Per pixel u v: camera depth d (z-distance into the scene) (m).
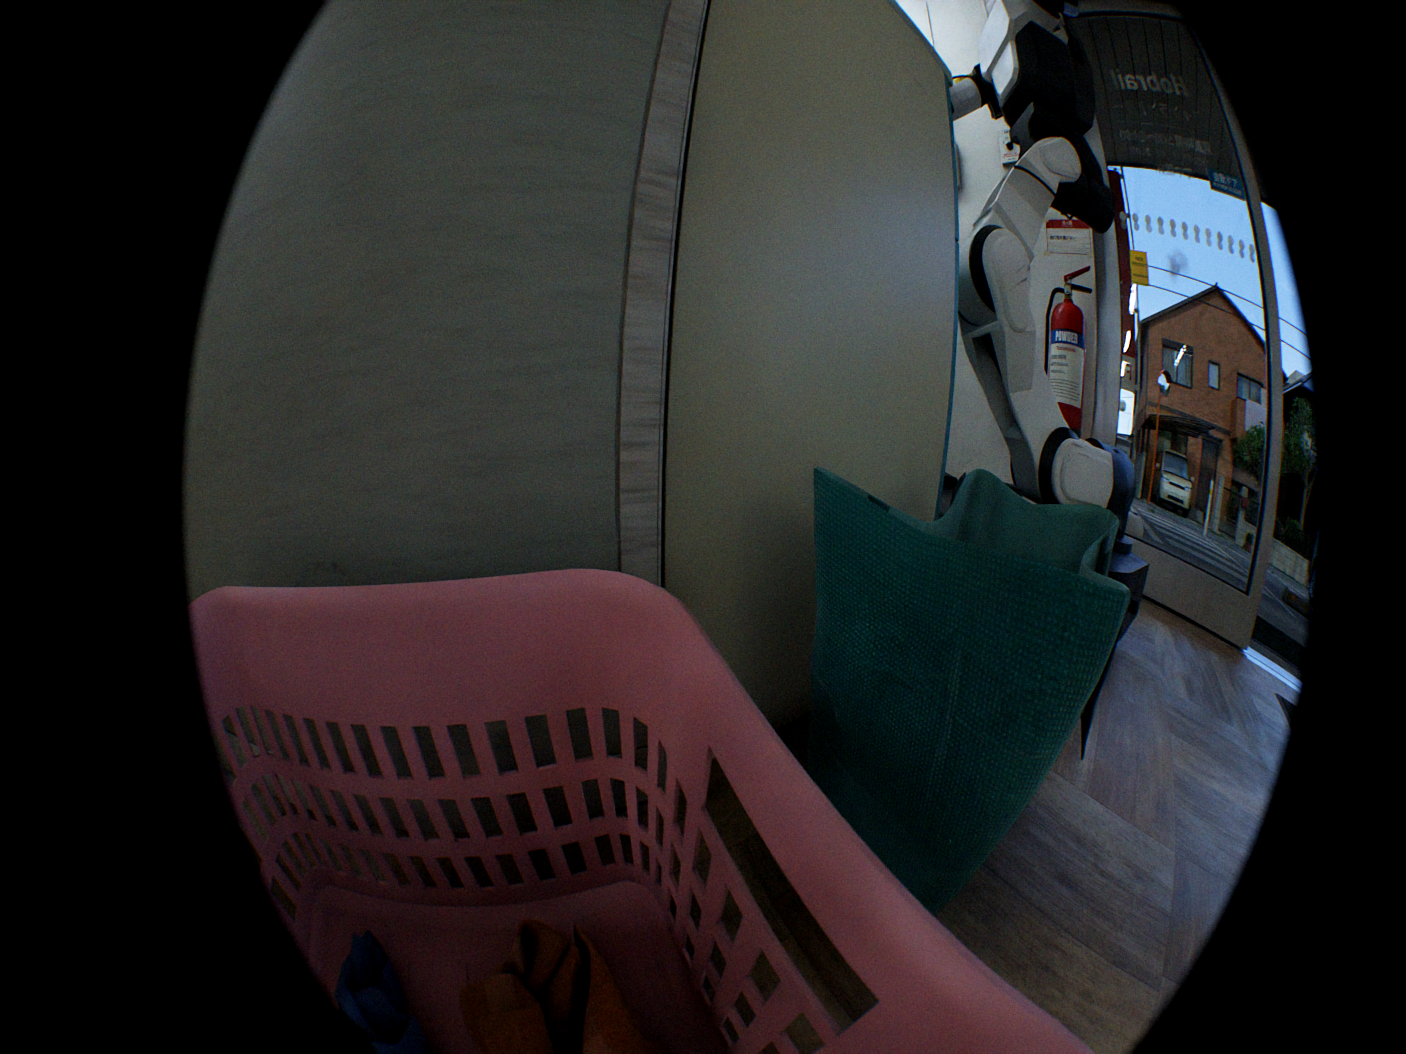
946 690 0.137
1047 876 0.159
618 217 0.180
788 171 0.250
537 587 0.157
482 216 0.134
